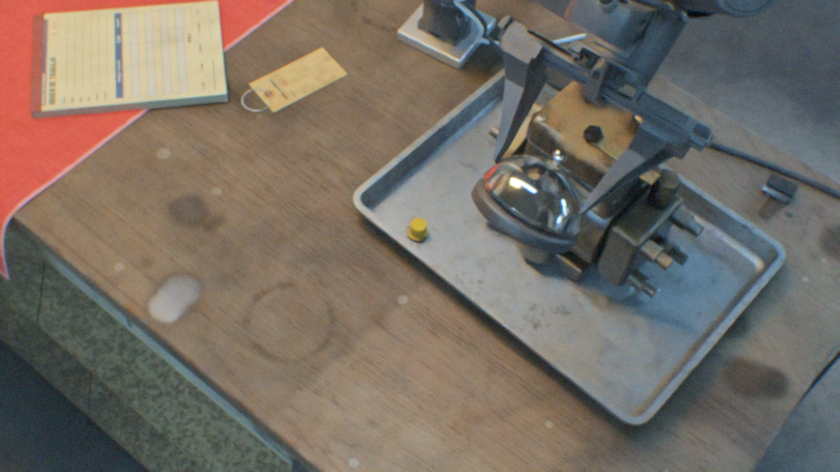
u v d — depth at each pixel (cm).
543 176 71.4
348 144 111.7
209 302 100.1
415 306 101.2
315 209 106.8
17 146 108.8
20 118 110.8
